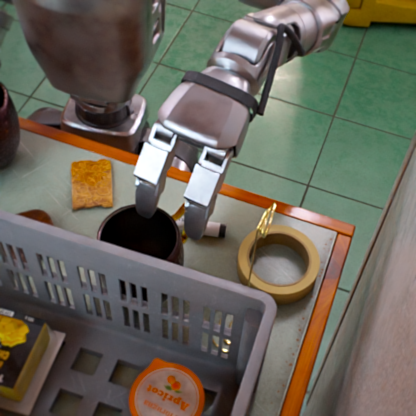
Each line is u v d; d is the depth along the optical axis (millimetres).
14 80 2227
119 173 876
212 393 705
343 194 2046
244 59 681
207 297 610
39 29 933
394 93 2328
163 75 2295
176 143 667
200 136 642
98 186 854
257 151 2123
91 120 1094
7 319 685
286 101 2267
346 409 631
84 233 816
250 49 677
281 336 755
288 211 860
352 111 2261
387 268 676
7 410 670
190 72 674
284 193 2031
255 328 592
